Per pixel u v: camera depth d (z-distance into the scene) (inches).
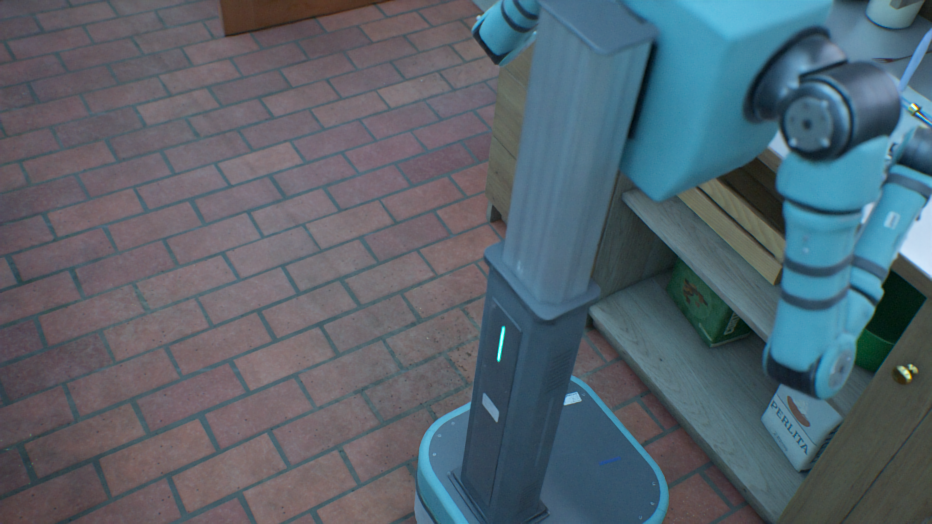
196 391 89.69
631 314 95.38
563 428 77.82
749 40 39.45
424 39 132.15
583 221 47.77
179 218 104.79
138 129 114.21
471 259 104.24
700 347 93.21
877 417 65.65
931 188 48.14
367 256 103.23
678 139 43.72
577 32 40.49
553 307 52.12
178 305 96.45
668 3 41.08
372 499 83.50
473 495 71.58
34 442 84.90
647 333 93.85
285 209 107.15
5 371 89.65
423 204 109.56
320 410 89.34
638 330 94.02
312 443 86.80
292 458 85.59
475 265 103.75
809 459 82.84
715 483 87.61
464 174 113.79
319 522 81.72
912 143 48.55
